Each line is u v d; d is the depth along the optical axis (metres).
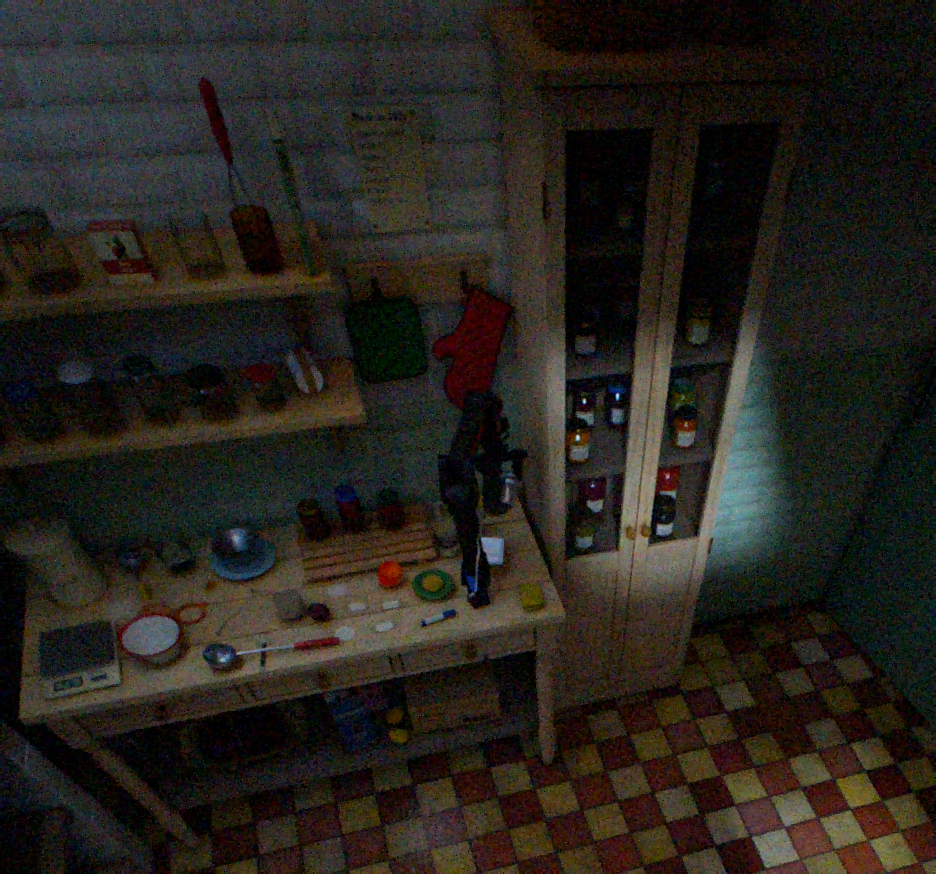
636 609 2.510
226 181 1.467
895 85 1.693
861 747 2.937
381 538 2.108
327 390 1.735
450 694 2.489
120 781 2.092
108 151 1.377
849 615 3.166
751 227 1.626
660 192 1.455
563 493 2.002
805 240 1.931
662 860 2.624
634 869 2.596
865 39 1.601
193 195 1.469
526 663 2.777
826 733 2.958
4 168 1.354
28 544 1.777
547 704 2.435
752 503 2.681
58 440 1.578
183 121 1.374
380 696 2.562
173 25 1.270
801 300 2.070
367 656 1.945
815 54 1.373
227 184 1.471
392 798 2.667
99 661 1.819
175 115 1.364
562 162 1.362
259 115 1.400
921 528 2.633
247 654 1.900
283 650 1.915
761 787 2.806
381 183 1.544
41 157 1.356
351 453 2.034
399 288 1.708
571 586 2.325
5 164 1.350
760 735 2.930
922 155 1.840
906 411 2.537
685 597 2.546
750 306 1.716
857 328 2.200
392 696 2.656
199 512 2.040
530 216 1.504
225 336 1.697
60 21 1.229
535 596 2.054
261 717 2.448
